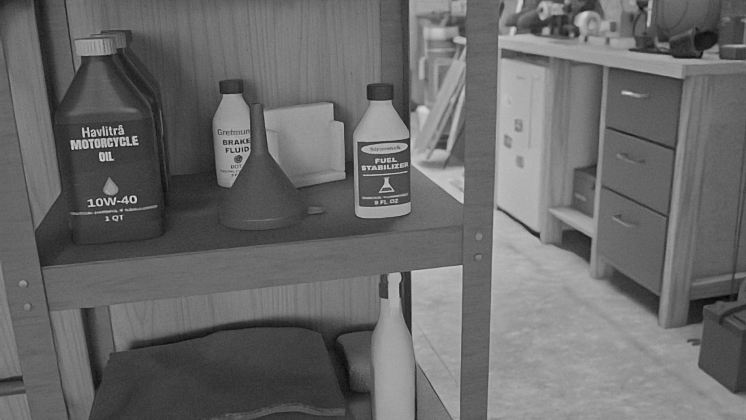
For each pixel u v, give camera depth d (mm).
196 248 782
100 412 948
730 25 2486
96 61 754
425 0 6968
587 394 2047
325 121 1042
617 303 2631
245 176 848
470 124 798
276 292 1210
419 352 2312
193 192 1005
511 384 2111
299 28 1094
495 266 3013
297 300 1223
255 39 1084
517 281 2853
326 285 1228
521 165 3391
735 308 2036
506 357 2267
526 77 3251
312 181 1022
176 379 993
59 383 770
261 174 844
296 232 827
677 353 2260
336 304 1243
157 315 1171
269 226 834
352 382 1109
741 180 2289
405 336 969
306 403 937
